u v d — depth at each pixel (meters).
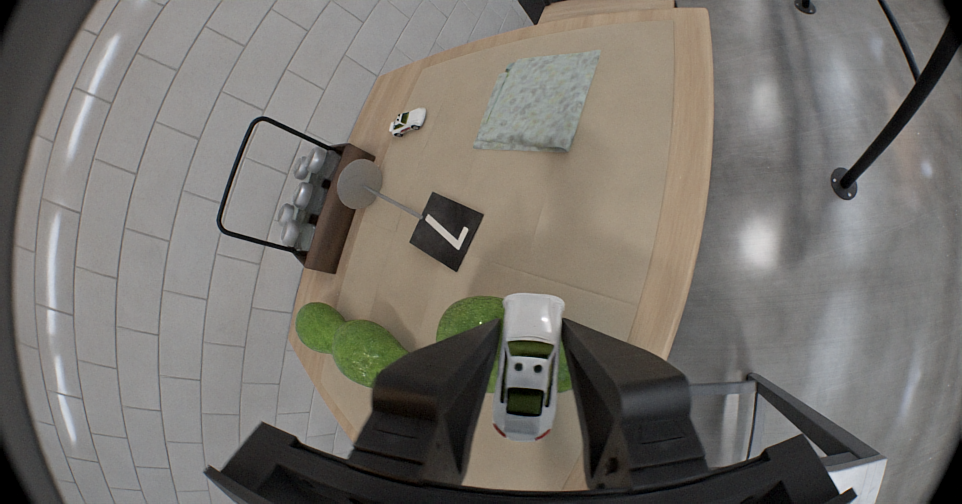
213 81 0.361
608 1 0.585
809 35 0.497
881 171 0.333
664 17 0.202
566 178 0.233
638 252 0.185
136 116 0.261
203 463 0.404
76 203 0.192
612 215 0.202
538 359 0.115
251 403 0.523
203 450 0.411
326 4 0.474
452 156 0.326
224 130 0.407
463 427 0.091
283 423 0.593
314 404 0.665
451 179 0.316
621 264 0.190
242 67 0.395
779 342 0.513
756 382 0.452
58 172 0.149
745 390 0.464
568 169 0.234
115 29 0.166
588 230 0.211
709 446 0.548
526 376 0.113
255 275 0.515
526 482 0.182
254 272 0.512
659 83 0.197
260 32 0.396
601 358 0.079
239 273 0.486
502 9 0.877
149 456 0.288
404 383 0.069
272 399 0.568
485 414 0.221
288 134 0.511
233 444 0.477
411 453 0.055
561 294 0.212
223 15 0.325
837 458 0.097
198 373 0.419
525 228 0.245
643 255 0.182
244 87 0.412
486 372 0.113
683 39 0.188
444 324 0.188
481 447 0.214
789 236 0.552
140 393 0.302
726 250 0.674
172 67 0.288
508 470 0.194
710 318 0.662
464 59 0.369
